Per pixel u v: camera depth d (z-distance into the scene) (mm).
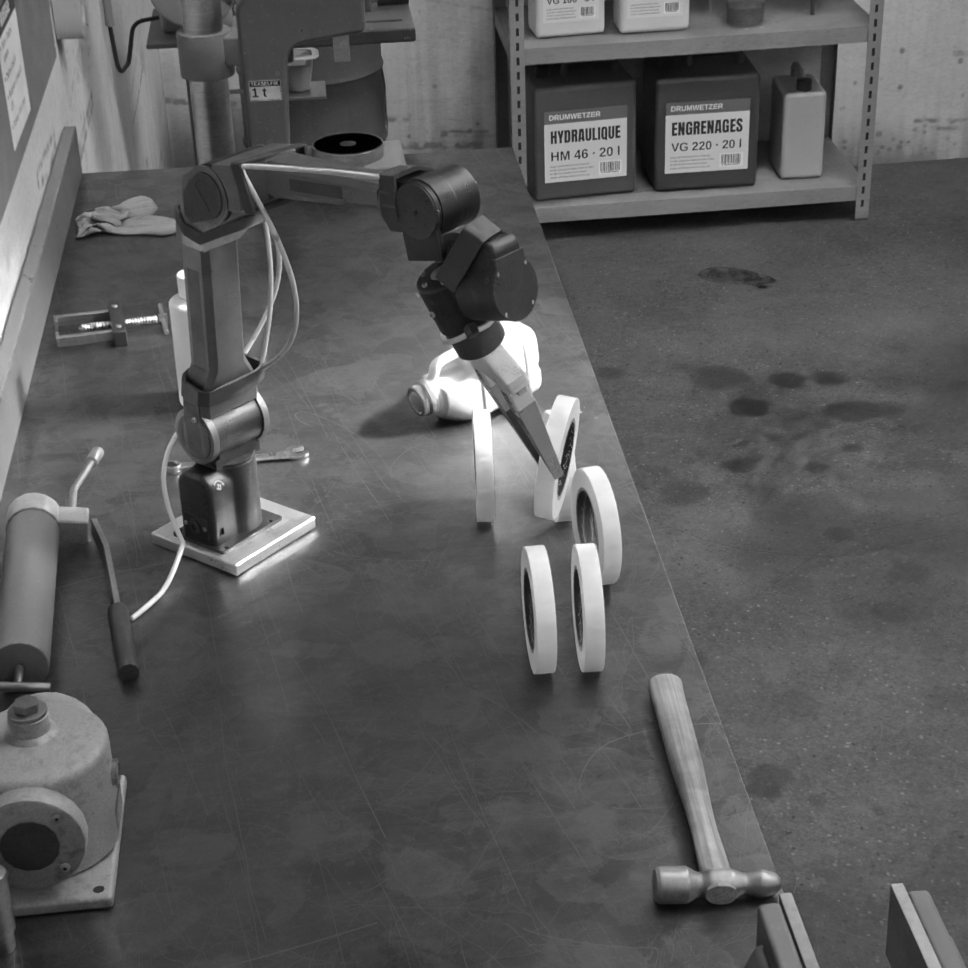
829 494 4025
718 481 4091
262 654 1922
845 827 3059
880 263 5137
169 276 2825
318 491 2223
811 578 3730
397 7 3546
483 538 2114
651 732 1784
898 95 5739
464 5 5483
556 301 2697
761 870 1573
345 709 1833
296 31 3002
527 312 1710
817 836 3041
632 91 5254
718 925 1550
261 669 1898
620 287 5056
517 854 1635
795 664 3469
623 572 2040
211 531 2071
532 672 1878
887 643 3521
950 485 4042
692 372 4578
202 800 1716
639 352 4689
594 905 1575
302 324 2654
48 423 2403
